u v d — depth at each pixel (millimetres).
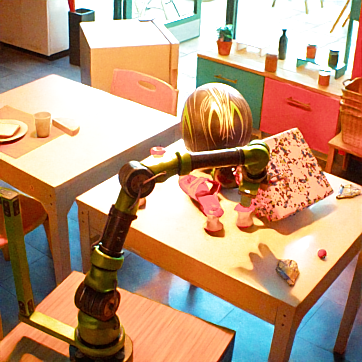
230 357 1701
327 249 1729
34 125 2356
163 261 1773
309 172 1882
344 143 3346
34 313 1563
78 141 2250
